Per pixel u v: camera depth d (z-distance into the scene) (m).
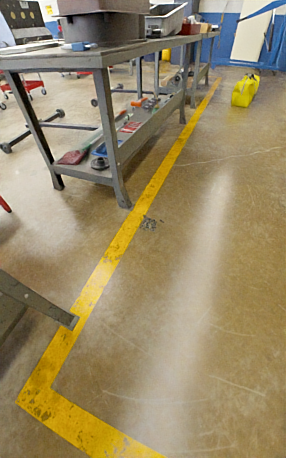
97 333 0.772
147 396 0.630
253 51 4.668
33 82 3.152
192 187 1.377
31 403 0.610
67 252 1.037
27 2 1.225
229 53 5.029
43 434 0.557
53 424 0.574
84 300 0.865
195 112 2.402
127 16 0.623
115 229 1.137
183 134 1.953
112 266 0.980
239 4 4.192
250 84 2.377
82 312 0.829
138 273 0.953
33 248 1.055
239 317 0.801
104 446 0.540
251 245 1.045
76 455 0.525
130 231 1.125
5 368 0.678
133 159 1.635
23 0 1.195
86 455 0.526
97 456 0.524
